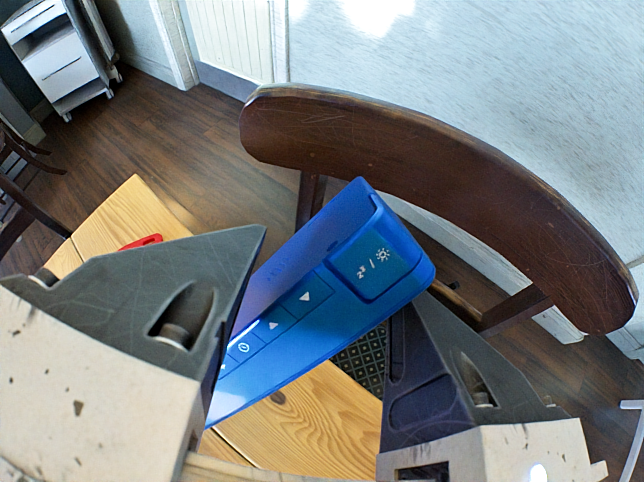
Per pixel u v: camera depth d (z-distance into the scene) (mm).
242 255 70
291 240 130
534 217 241
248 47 1096
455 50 559
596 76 362
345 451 246
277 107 257
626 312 196
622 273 191
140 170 1268
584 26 307
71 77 1180
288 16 748
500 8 405
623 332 936
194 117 1430
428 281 70
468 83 609
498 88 563
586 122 453
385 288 71
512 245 281
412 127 242
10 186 387
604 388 928
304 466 237
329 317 75
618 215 529
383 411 72
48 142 1348
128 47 1500
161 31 1129
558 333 1008
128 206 341
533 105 530
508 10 397
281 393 267
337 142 283
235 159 1315
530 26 392
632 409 859
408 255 68
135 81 1588
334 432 254
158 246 58
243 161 1312
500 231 279
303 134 282
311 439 249
